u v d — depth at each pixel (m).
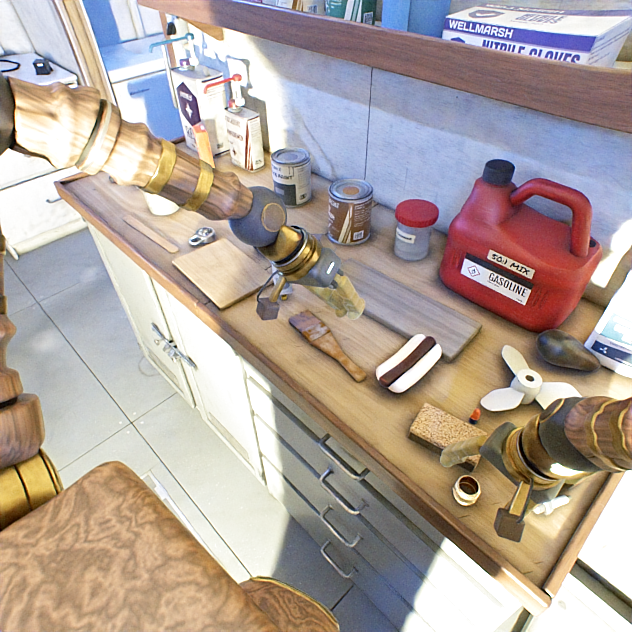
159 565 0.257
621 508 1.189
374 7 0.889
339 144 1.270
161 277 1.039
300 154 1.227
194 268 1.055
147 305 1.493
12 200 2.490
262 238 0.532
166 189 0.458
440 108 0.992
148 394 1.955
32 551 0.261
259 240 0.535
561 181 0.883
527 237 0.838
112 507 0.281
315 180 1.372
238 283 1.012
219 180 0.485
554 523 0.635
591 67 0.583
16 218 2.549
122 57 2.668
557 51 0.641
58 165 0.399
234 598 0.247
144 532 0.270
